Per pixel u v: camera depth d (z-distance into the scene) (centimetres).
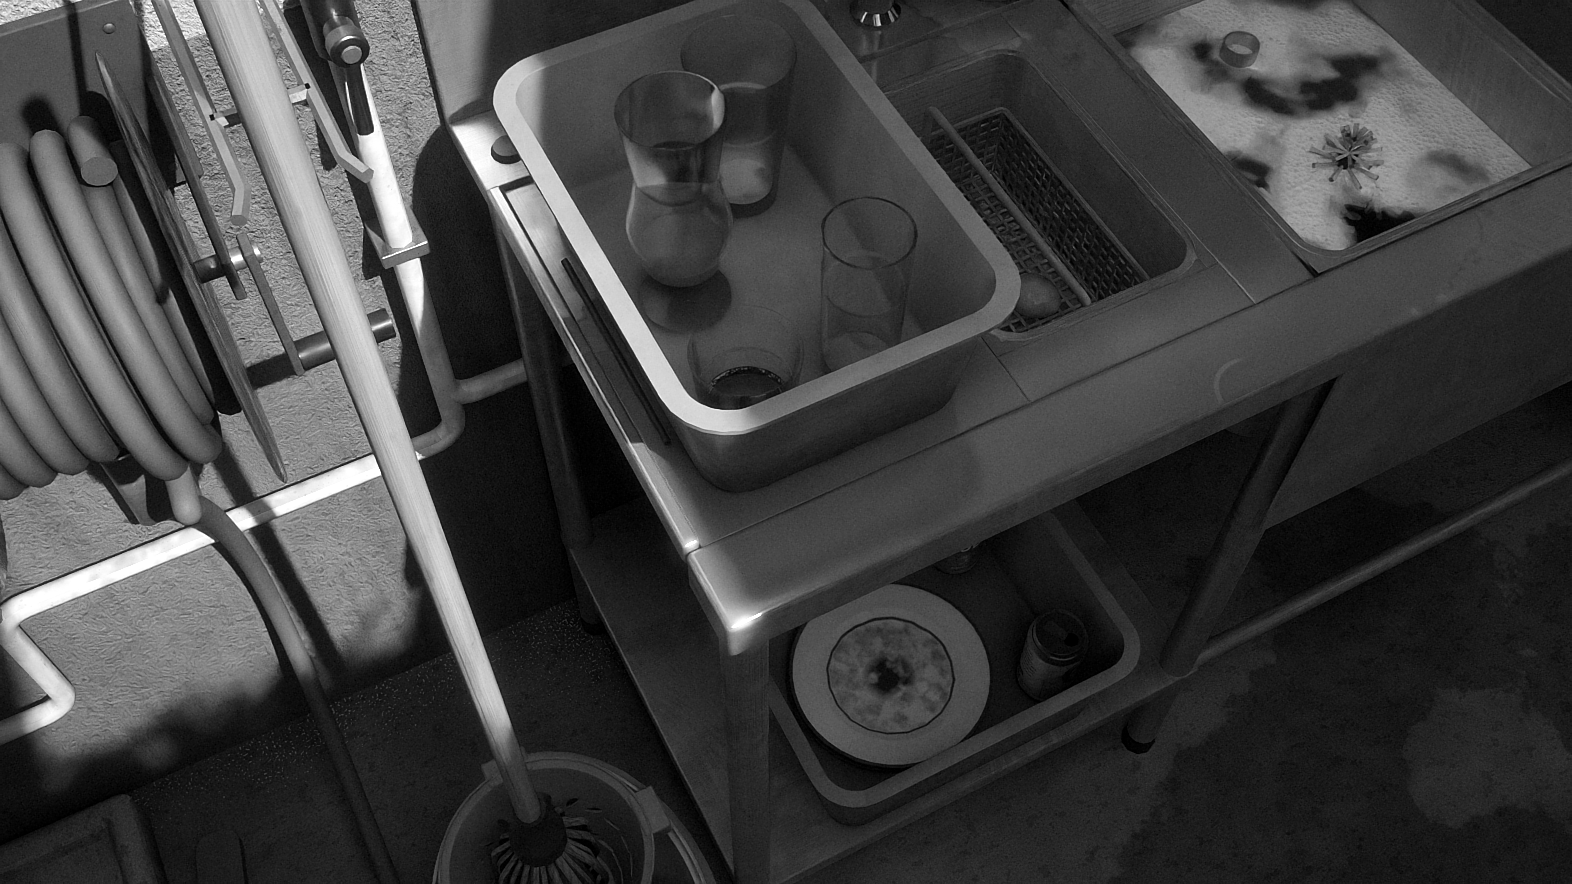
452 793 190.5
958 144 132.5
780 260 122.0
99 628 162.6
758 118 129.3
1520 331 134.1
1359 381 124.8
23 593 148.6
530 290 143.5
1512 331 133.1
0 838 184.5
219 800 189.8
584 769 162.3
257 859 185.7
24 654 152.8
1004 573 181.9
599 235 123.4
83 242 92.4
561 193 109.0
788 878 162.1
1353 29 148.2
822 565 106.2
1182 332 118.6
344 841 187.0
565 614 204.5
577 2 126.9
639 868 158.6
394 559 178.9
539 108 118.3
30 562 149.6
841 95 117.4
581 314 119.4
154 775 190.2
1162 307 120.0
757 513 109.3
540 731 195.2
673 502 108.6
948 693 172.2
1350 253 122.5
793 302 119.6
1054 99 133.9
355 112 115.8
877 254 120.6
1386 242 123.3
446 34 123.0
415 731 195.1
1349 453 137.4
